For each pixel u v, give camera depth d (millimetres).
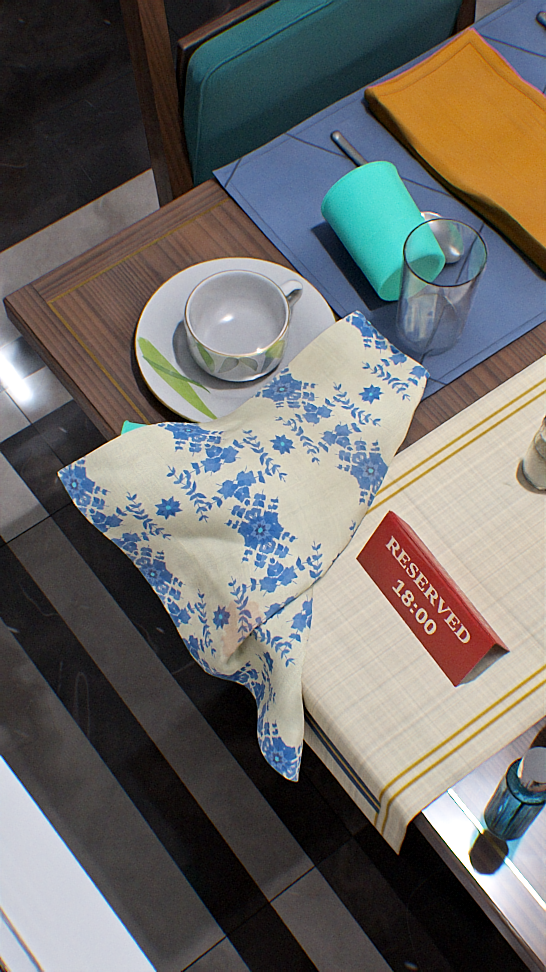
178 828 1786
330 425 1165
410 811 1046
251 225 1288
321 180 1310
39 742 1832
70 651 1889
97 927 958
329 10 1373
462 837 1040
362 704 1079
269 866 1767
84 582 1934
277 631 1101
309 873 1764
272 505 1108
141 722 1846
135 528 1121
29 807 993
